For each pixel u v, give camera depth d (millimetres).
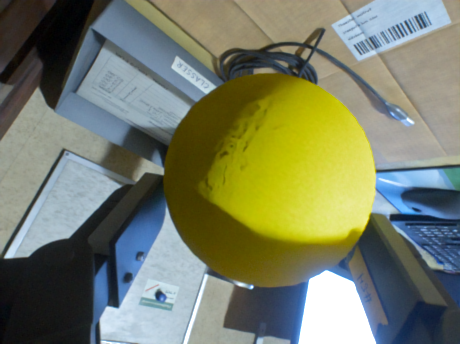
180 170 73
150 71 392
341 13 235
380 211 639
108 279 65
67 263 54
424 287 64
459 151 353
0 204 482
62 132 554
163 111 493
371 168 74
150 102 477
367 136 383
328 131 66
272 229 63
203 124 72
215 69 356
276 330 854
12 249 475
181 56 332
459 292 917
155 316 617
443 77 262
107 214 77
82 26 601
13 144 503
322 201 63
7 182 491
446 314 57
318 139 64
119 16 289
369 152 76
